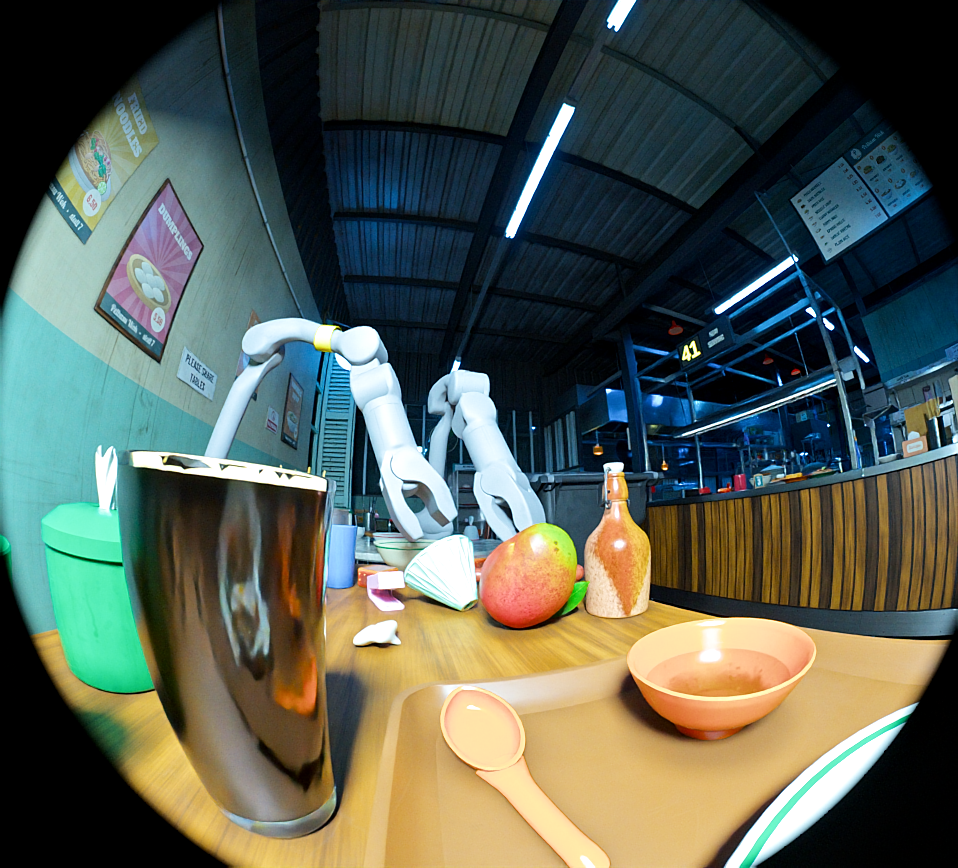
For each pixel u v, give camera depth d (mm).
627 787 88
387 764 97
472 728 142
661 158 2008
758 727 96
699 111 1453
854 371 5124
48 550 66
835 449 7280
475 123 1859
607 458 8976
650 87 1393
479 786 101
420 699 169
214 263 975
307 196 1900
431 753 126
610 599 364
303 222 1974
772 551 1281
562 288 4026
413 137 1941
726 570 1566
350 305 4194
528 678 193
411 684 214
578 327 4975
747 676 134
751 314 3734
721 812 51
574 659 257
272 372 1836
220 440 482
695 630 183
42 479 253
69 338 325
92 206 262
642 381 6587
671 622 310
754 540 1411
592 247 3254
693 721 99
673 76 1228
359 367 517
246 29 374
